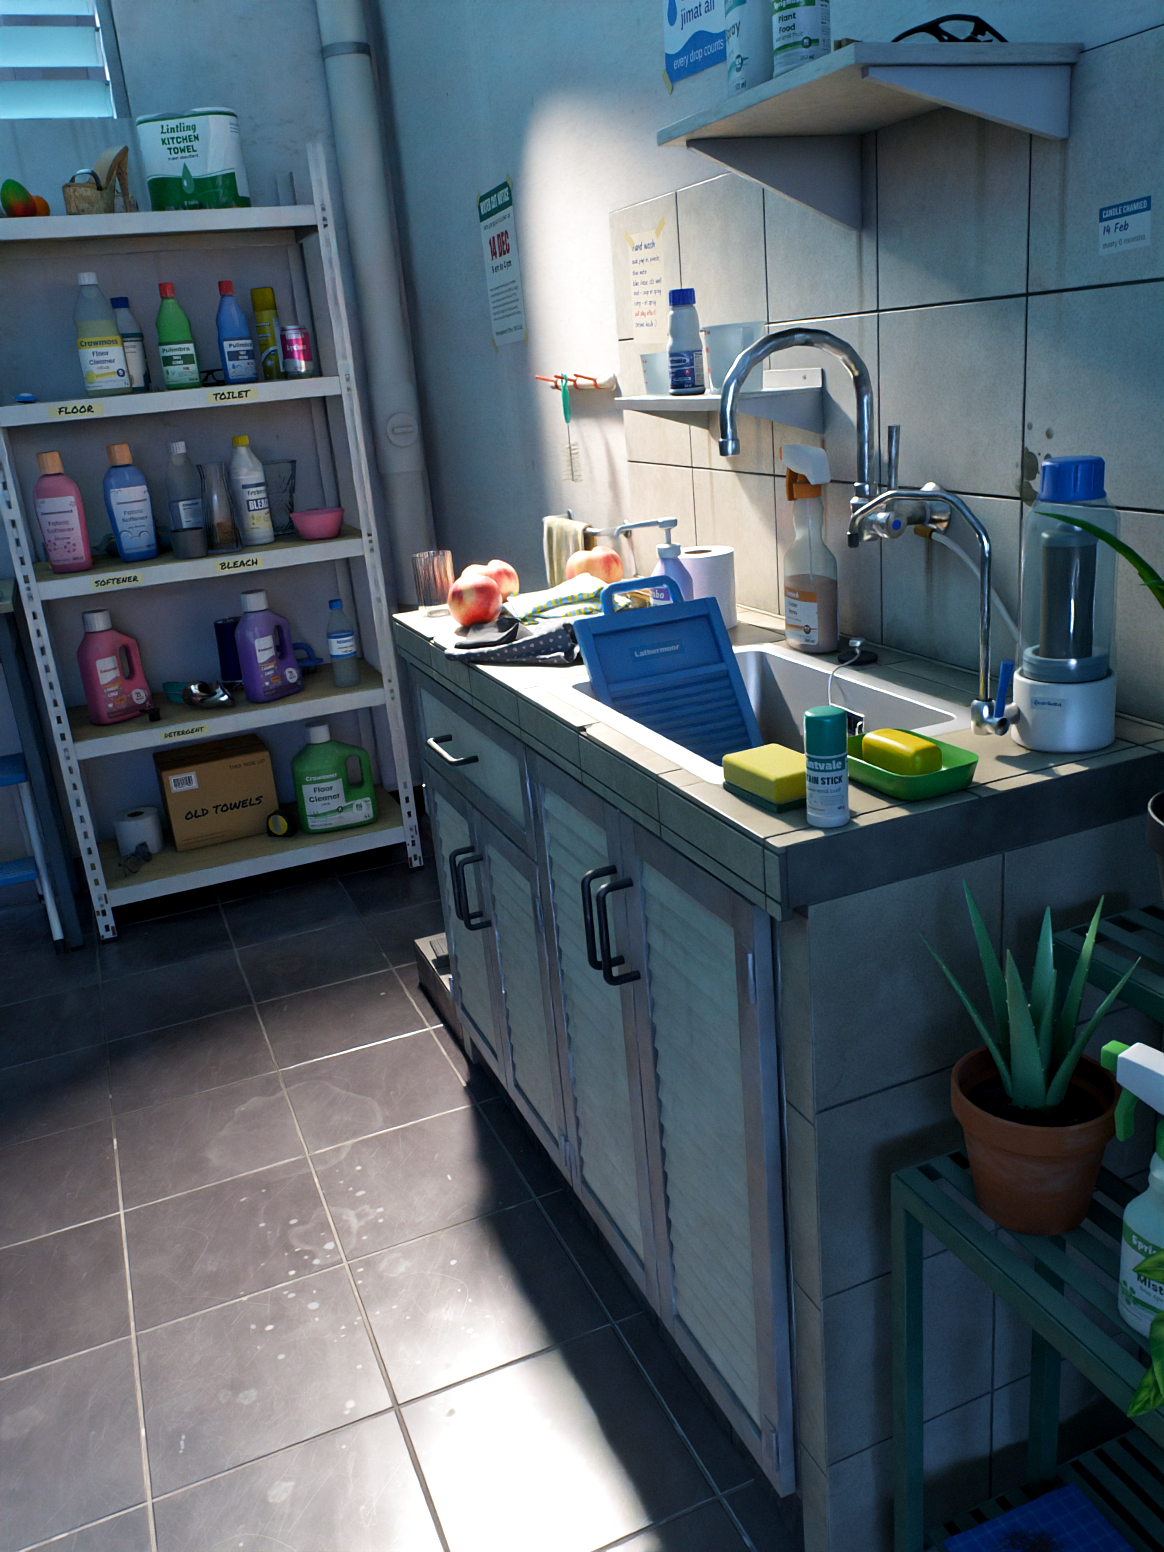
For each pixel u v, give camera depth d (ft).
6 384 9.738
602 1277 5.797
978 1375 4.146
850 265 4.890
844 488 5.230
